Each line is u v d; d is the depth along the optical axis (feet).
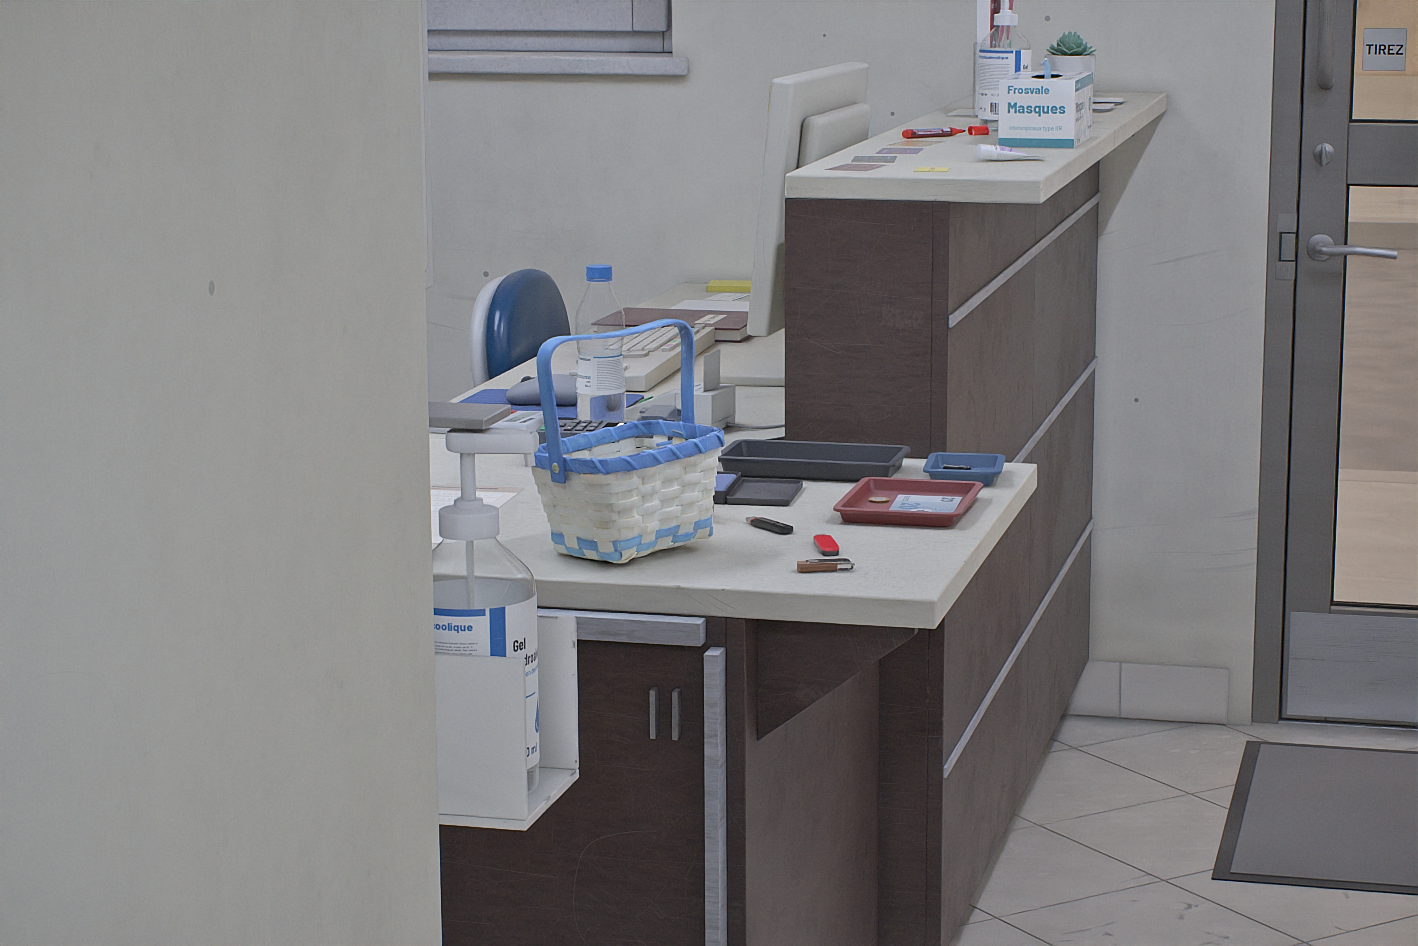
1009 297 12.988
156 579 3.454
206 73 3.528
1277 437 16.188
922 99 16.236
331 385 3.969
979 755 12.730
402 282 4.221
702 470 9.833
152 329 3.413
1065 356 14.993
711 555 9.892
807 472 11.126
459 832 9.833
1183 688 16.499
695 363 13.897
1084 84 12.741
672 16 16.492
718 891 9.536
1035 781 15.470
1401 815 14.815
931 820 11.841
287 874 3.894
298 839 3.927
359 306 4.058
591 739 9.648
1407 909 13.508
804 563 9.629
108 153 3.281
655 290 16.834
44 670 3.186
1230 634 16.405
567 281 16.954
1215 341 16.102
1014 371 13.241
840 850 11.146
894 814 11.875
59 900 3.245
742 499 10.688
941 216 11.343
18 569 3.117
